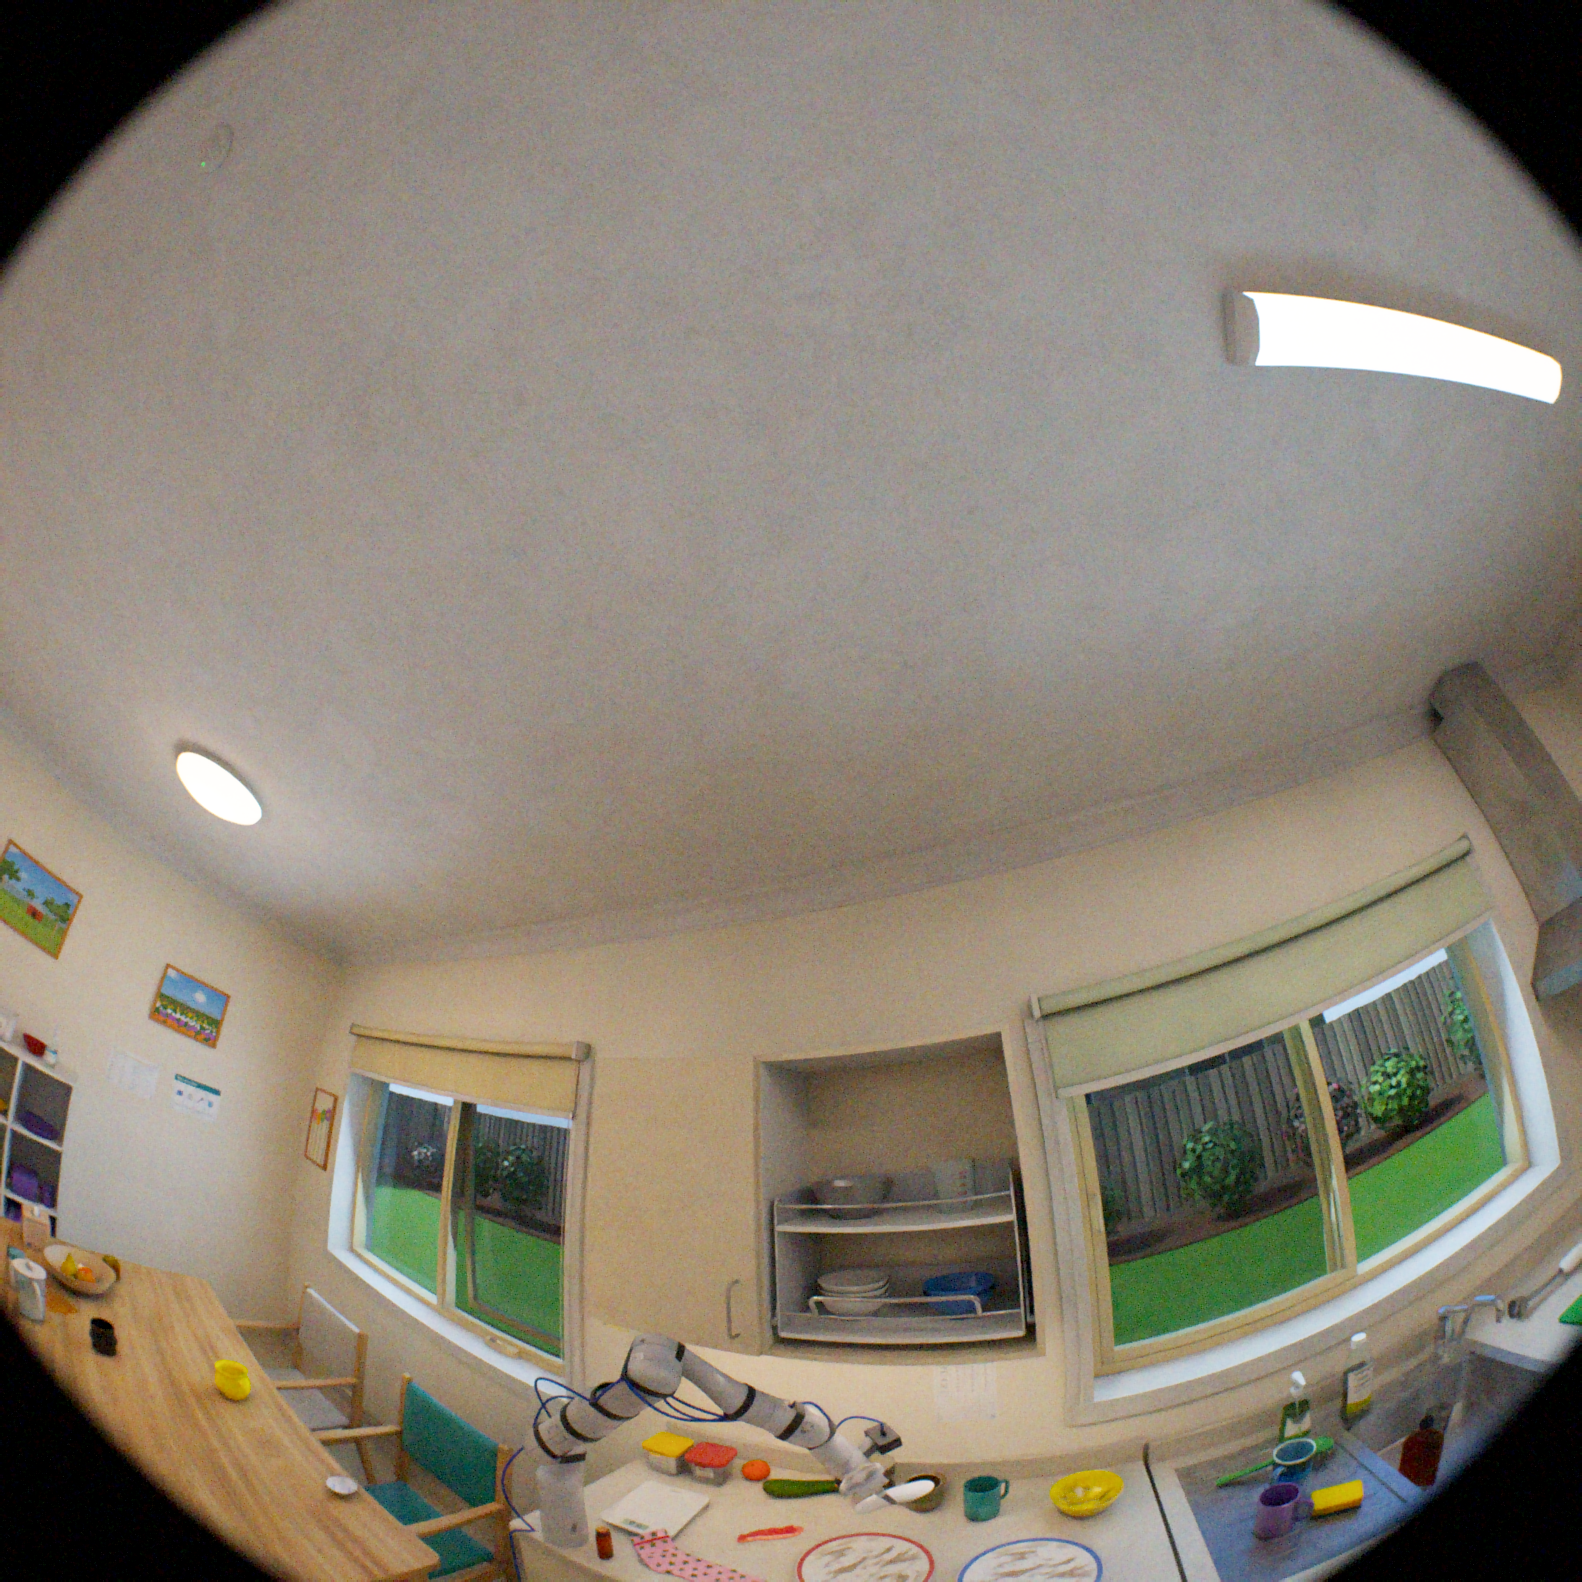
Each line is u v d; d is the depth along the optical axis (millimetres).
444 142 196
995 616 853
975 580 796
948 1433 553
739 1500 415
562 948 1862
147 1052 1046
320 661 814
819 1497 431
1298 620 798
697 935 1689
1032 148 261
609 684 951
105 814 1123
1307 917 917
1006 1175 927
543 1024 1682
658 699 990
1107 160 250
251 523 537
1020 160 279
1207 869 1173
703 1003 1527
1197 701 1012
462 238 317
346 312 340
